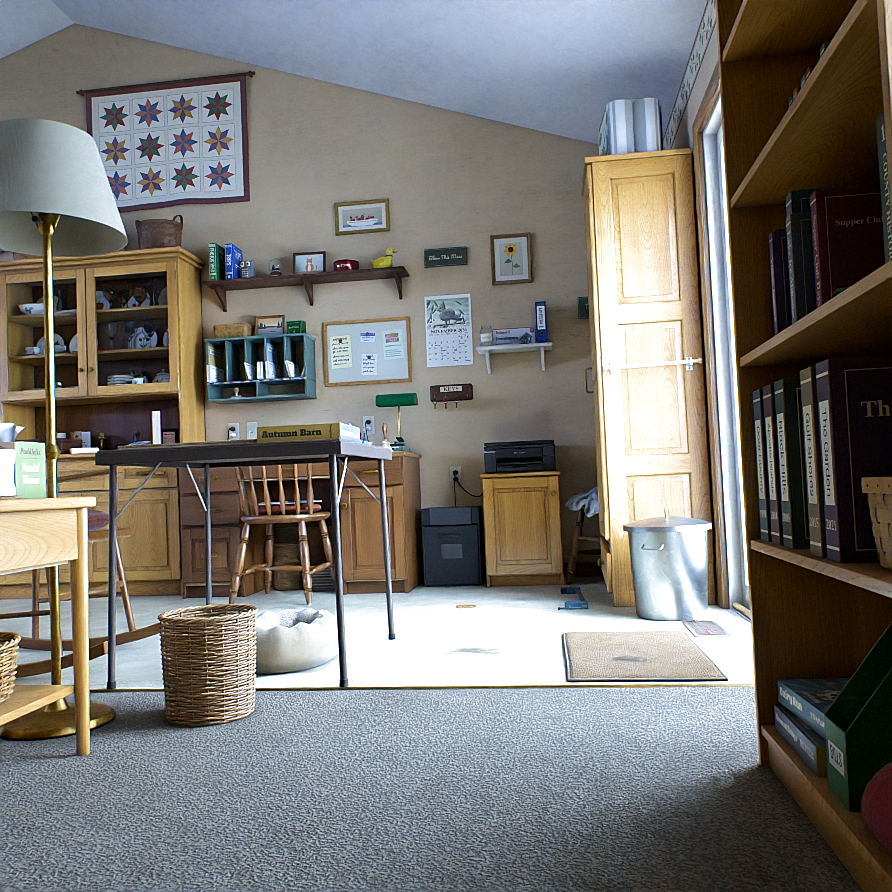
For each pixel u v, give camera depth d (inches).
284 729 78.73
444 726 77.54
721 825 53.26
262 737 76.47
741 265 65.23
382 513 123.03
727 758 65.68
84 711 73.50
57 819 58.89
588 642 111.47
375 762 68.23
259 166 205.28
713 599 142.22
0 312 198.01
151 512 187.39
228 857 51.60
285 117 204.87
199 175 206.36
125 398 198.96
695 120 139.82
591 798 58.65
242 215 205.39
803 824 52.90
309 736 76.17
